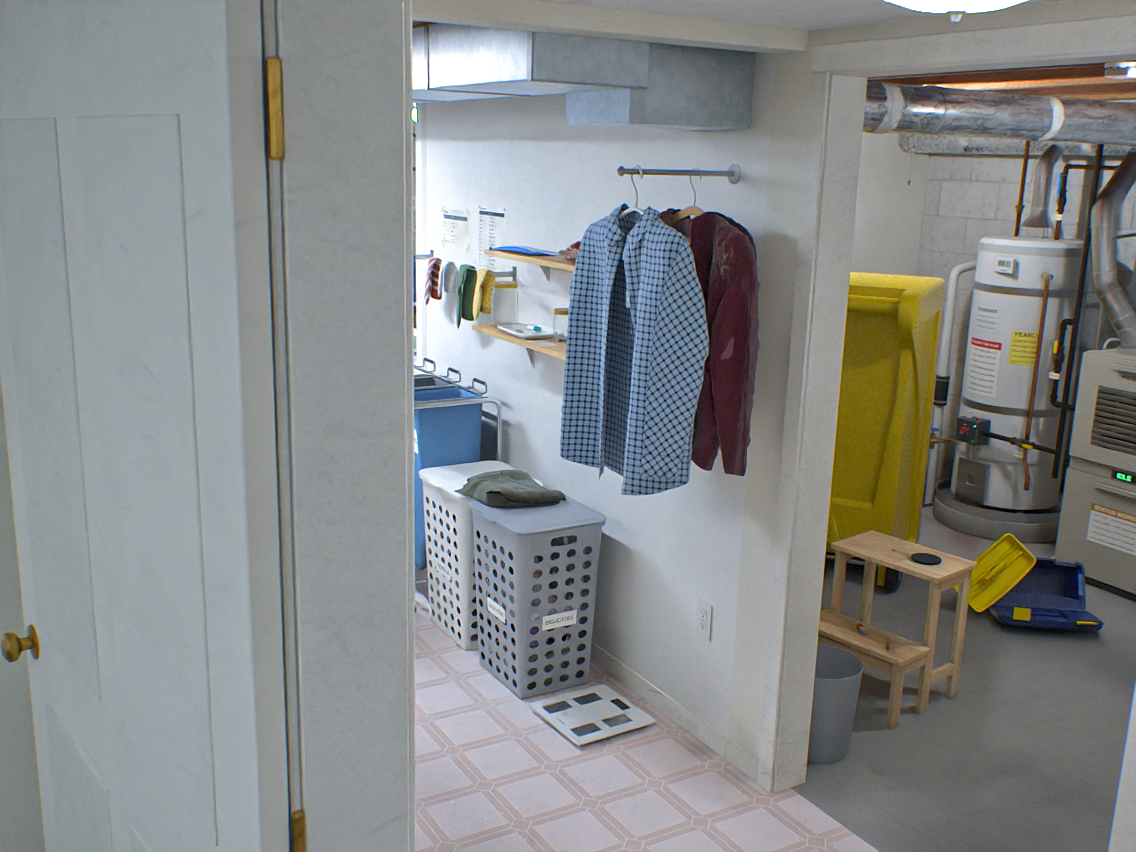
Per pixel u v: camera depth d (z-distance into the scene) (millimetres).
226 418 1086
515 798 3184
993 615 4533
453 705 3711
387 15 1048
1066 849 3025
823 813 3156
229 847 1242
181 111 1076
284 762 1167
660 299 2813
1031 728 3678
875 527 4737
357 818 1226
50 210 1464
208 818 1274
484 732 3543
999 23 2349
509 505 3799
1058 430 5132
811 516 3078
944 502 5735
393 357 1127
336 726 1187
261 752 1147
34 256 1557
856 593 4796
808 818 3129
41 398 1628
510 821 3073
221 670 1189
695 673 3534
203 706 1238
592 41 2662
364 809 1228
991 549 4630
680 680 3610
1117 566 4829
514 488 3917
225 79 987
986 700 3863
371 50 1048
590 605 3801
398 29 1056
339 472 1125
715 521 3367
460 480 4123
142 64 1142
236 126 999
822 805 3199
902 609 4637
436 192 4858
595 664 4043
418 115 4942
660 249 2860
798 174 2913
